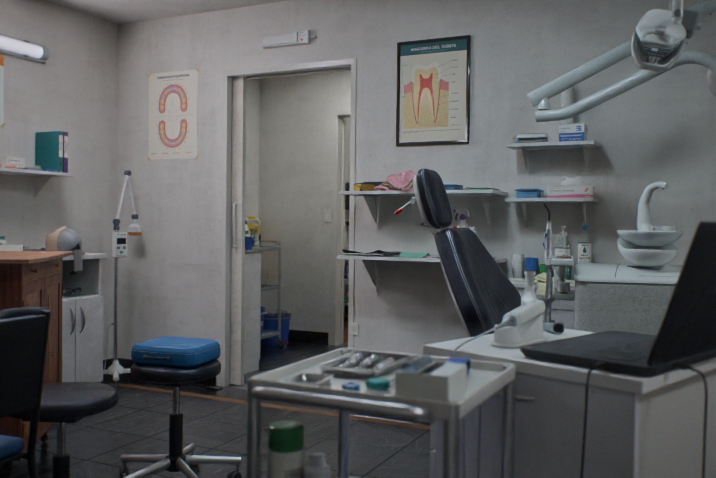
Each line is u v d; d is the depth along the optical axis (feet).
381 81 14.153
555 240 12.712
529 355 5.063
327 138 21.376
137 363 9.533
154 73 16.598
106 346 16.912
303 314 21.781
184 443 11.751
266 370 17.624
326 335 21.417
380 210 14.186
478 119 13.320
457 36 13.427
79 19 16.039
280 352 20.093
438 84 13.622
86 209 16.307
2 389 6.205
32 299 10.175
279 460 4.306
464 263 8.087
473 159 13.368
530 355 5.057
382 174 14.161
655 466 4.679
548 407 4.871
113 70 16.963
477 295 7.820
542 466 4.905
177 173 16.338
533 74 12.880
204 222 16.025
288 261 21.991
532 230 12.912
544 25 12.789
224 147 15.751
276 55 15.183
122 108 17.023
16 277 9.582
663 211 11.979
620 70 12.249
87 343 14.365
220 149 15.822
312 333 21.621
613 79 12.299
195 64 16.094
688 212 11.817
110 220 16.958
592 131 12.454
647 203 10.386
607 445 4.577
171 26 16.374
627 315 9.301
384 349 14.176
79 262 14.061
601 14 12.373
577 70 10.679
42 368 6.602
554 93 10.774
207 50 15.949
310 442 11.880
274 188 22.184
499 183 13.162
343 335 21.770
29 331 6.382
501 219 13.152
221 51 15.787
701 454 5.219
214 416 13.405
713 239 4.398
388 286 14.127
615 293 9.337
